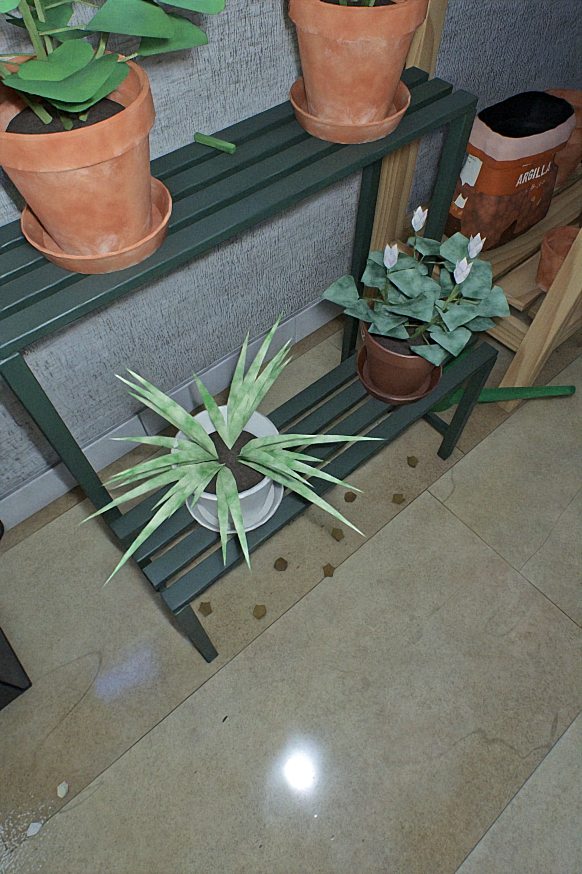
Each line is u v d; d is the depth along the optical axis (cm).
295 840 72.9
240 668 84.5
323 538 96.1
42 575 92.6
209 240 47.9
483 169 94.1
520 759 77.8
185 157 54.5
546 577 92.2
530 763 77.6
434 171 115.3
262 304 105.5
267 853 72.1
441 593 90.7
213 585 91.6
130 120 37.0
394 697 82.2
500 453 105.4
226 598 90.4
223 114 72.7
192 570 62.2
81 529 97.1
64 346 80.1
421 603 89.9
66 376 84.2
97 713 81.2
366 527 97.2
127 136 37.4
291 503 66.8
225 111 72.6
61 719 80.8
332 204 99.9
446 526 97.2
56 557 94.3
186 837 73.1
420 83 63.9
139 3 31.3
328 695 82.4
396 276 58.9
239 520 52.0
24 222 45.4
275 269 101.2
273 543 95.6
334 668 84.5
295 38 72.5
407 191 102.7
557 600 90.1
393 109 58.5
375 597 90.4
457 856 71.9
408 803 75.0
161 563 62.7
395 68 51.5
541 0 101.9
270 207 50.3
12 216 62.9
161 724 80.4
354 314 64.9
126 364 91.3
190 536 64.5
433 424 101.1
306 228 99.5
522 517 98.1
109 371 89.7
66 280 45.2
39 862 71.7
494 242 102.6
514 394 94.3
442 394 75.8
